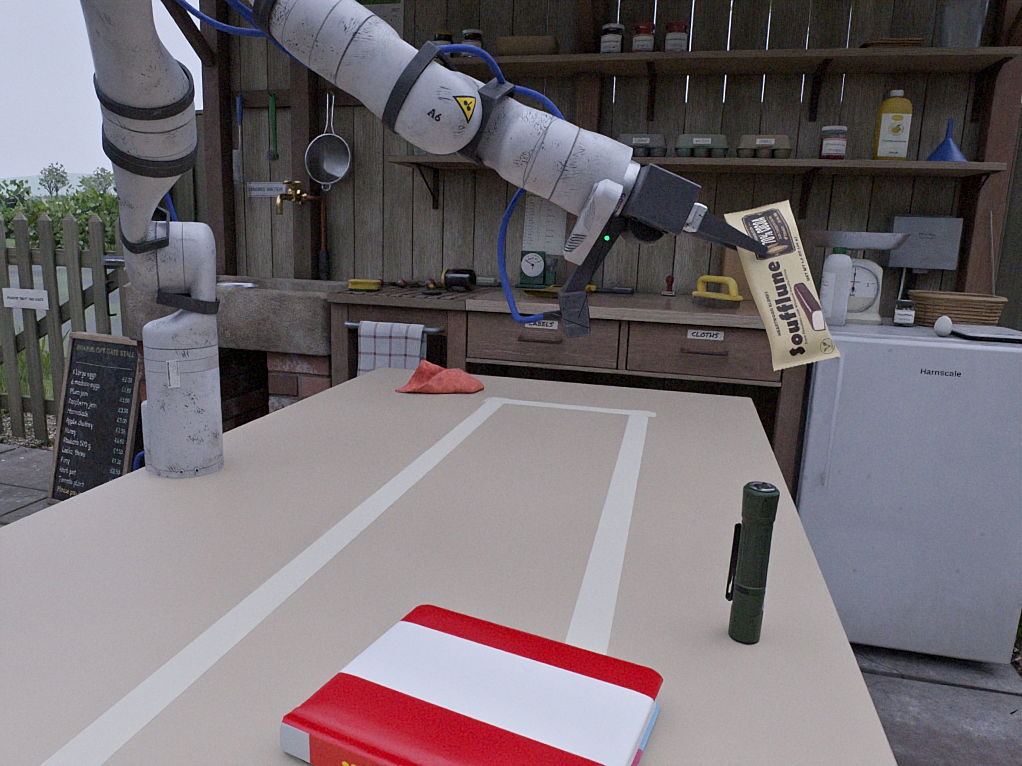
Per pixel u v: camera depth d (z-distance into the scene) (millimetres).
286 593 647
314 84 2555
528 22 2355
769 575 712
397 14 2460
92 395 2620
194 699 496
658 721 491
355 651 562
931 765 1462
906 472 1727
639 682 483
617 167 620
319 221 2677
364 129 2572
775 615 636
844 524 1788
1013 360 1620
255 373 2663
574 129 629
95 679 513
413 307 2033
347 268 2692
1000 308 1897
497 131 657
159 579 663
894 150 1994
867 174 2154
